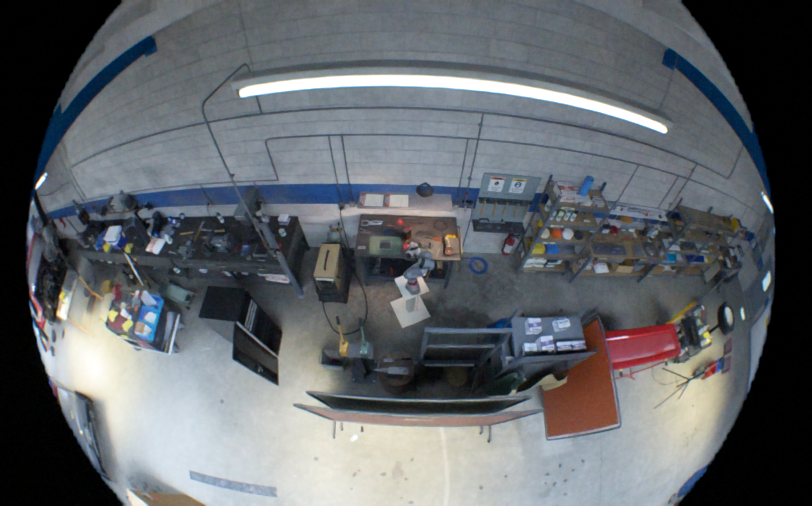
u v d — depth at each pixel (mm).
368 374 3944
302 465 3179
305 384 3841
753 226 3547
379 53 2536
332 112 3098
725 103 1126
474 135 3274
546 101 2803
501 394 2856
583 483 2845
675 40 736
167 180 3861
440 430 3506
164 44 2081
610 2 756
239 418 3475
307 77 1212
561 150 3305
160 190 4035
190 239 4267
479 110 3003
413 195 4041
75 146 2827
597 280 4781
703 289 4531
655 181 3432
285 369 3951
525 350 2469
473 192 4009
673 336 3171
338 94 2915
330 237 4235
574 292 4655
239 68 2360
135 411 3201
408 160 3630
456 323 4393
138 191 3988
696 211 3638
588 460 3050
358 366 3633
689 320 3656
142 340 3259
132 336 3139
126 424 2997
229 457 3113
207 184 3946
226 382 3765
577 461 3073
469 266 4951
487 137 3281
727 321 3171
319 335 4270
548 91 1260
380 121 3190
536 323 2581
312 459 3239
